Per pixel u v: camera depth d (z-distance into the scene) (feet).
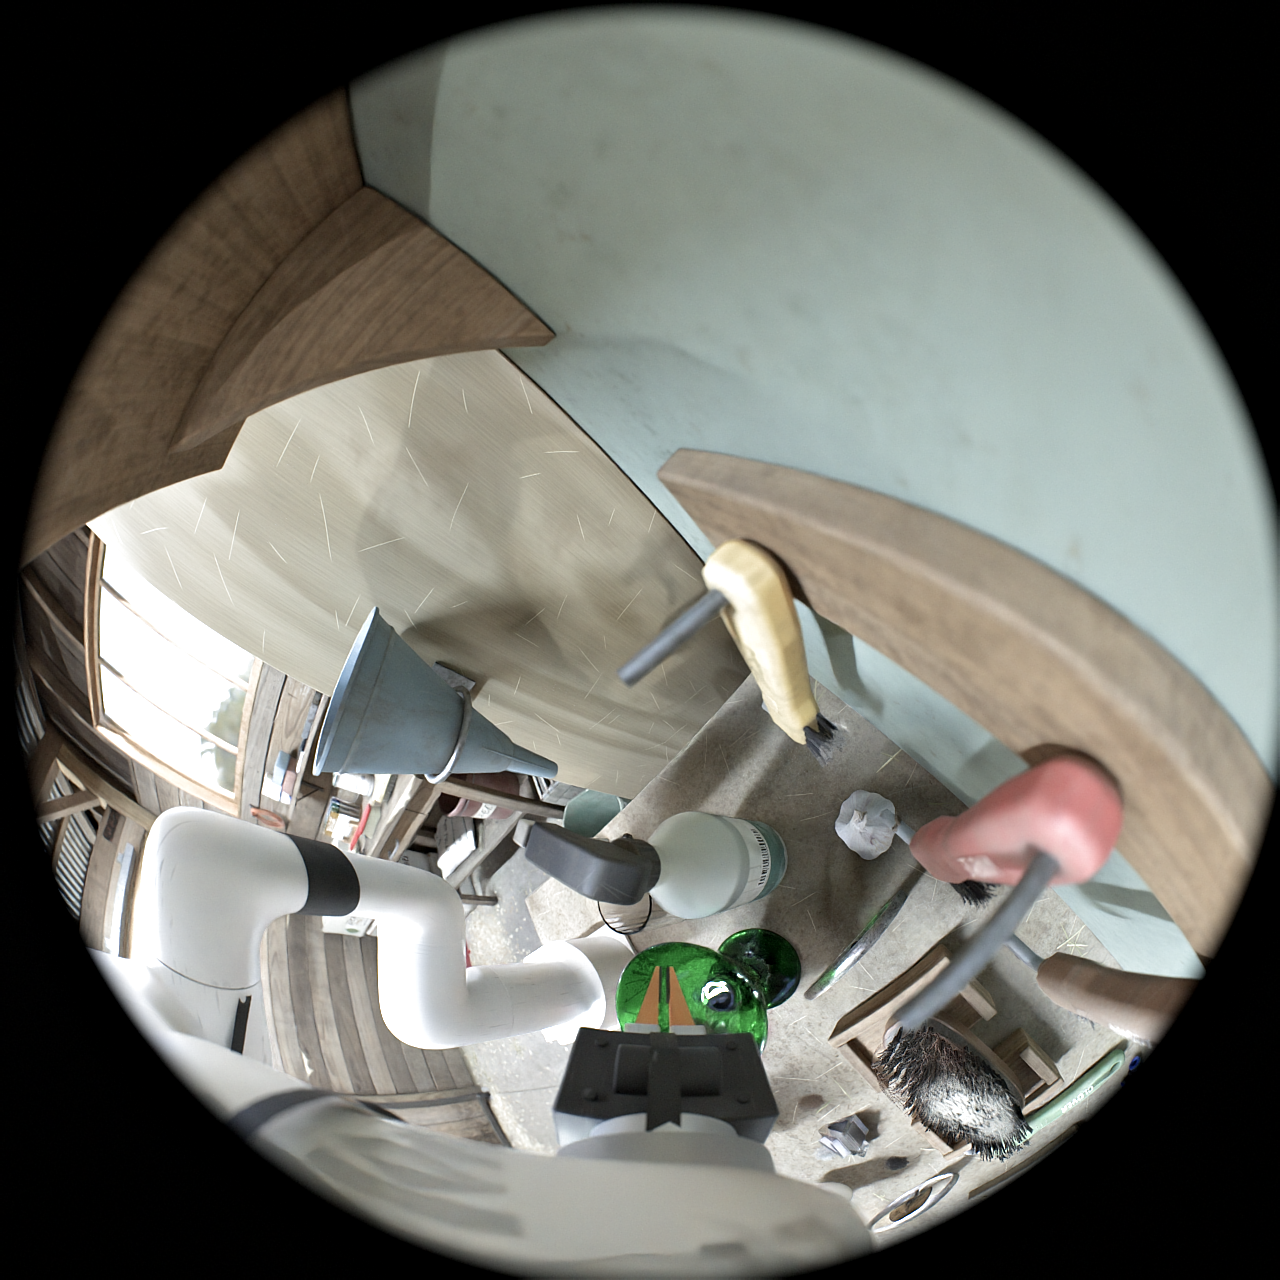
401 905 0.572
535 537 0.961
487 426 0.744
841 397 0.187
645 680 1.450
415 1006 0.492
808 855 0.982
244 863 0.263
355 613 0.788
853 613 0.339
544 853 0.584
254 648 0.635
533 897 1.538
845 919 0.809
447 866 4.925
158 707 2.017
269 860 0.317
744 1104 0.204
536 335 0.340
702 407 0.327
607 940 1.150
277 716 3.417
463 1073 3.453
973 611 0.168
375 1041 2.876
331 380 0.265
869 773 0.987
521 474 0.852
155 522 0.282
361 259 0.165
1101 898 0.203
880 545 0.217
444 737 0.737
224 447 0.258
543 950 1.078
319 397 0.480
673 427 0.416
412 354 0.293
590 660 1.270
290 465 0.517
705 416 0.340
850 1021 0.559
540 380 0.565
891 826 0.564
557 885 1.492
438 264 0.223
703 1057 0.283
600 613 1.193
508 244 0.200
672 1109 0.191
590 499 0.981
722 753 1.342
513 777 5.025
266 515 0.530
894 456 0.195
